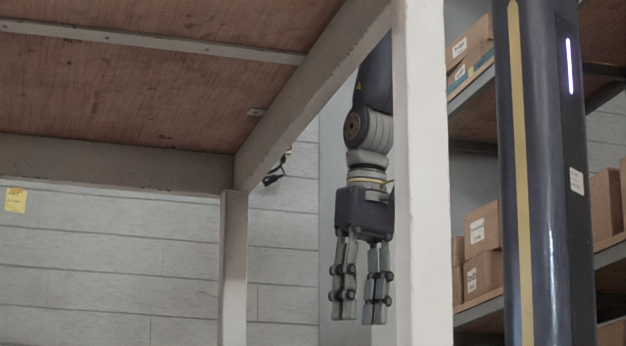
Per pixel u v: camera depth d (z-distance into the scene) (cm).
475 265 322.6
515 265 161.8
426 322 114.6
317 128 431.5
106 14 159.7
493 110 350.0
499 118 169.3
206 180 219.8
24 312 380.1
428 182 118.6
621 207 263.1
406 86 120.9
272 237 415.2
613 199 263.1
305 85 173.0
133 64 177.8
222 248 214.0
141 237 400.1
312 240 419.8
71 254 390.3
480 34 347.1
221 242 215.4
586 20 284.4
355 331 369.9
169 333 394.5
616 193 263.7
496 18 172.9
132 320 391.5
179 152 219.4
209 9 158.4
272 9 158.5
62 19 161.1
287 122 182.4
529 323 158.2
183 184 218.1
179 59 176.0
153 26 163.9
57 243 389.6
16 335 377.3
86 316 386.7
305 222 420.7
